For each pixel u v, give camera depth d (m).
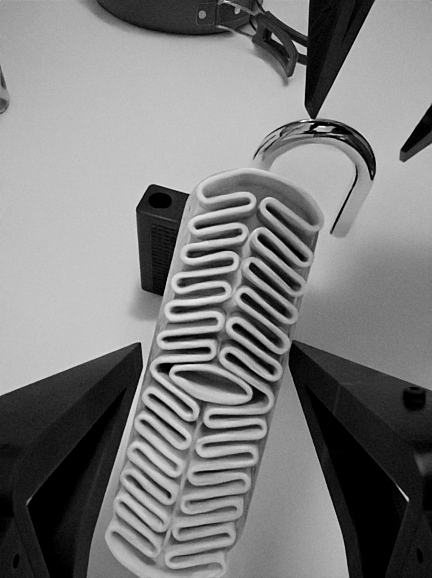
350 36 0.116
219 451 0.121
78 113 0.326
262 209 0.121
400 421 0.079
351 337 0.239
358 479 0.104
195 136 0.324
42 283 0.239
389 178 0.320
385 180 0.318
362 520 0.097
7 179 0.280
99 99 0.339
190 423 0.129
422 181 0.323
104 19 0.413
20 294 0.233
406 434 0.074
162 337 0.122
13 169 0.286
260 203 0.123
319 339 0.237
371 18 0.476
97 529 0.175
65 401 0.091
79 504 0.100
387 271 0.269
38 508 0.099
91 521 0.102
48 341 0.220
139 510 0.123
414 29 0.472
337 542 0.181
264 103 0.358
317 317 0.245
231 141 0.325
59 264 0.247
